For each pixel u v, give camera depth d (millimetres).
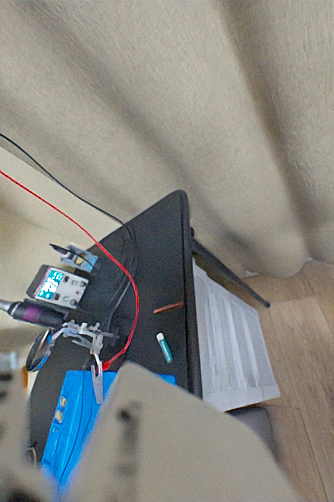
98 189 516
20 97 339
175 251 367
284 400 674
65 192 566
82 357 409
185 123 333
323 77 277
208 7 263
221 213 540
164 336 288
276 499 59
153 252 417
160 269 372
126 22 238
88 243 795
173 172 461
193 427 72
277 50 261
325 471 548
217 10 265
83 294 561
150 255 419
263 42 261
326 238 610
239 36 275
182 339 265
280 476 70
